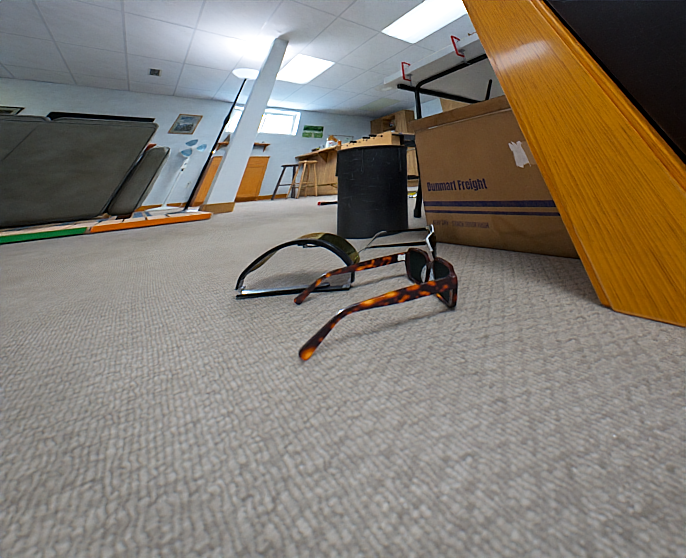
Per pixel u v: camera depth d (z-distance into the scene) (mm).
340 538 91
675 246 208
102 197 1581
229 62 3642
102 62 3386
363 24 3019
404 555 85
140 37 2934
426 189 575
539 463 109
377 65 4094
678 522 88
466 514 95
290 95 5085
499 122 522
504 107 527
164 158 1874
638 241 224
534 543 86
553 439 118
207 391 164
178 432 137
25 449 134
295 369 178
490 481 104
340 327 227
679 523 88
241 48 3316
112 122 1863
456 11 2916
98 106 3967
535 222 401
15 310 325
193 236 835
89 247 778
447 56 1007
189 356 202
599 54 374
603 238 241
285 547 90
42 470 123
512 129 497
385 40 3394
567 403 136
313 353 194
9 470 124
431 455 116
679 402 132
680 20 322
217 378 175
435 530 91
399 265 382
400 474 109
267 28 2952
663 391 139
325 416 140
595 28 395
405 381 160
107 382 180
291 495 105
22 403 167
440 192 547
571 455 111
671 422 122
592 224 251
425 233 596
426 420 133
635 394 138
